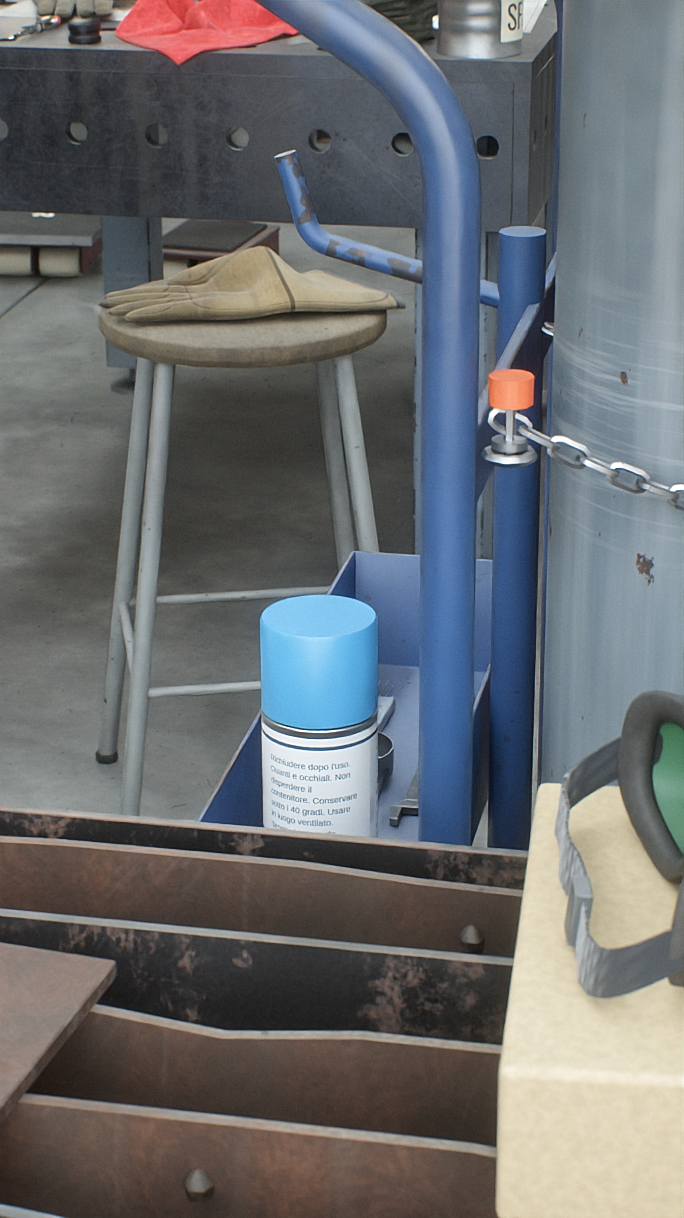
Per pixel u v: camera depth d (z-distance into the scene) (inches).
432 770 50.01
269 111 115.98
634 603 50.03
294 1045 39.30
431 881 44.16
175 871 44.94
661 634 49.89
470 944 44.00
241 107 116.17
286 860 44.63
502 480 58.37
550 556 52.58
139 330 104.63
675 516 48.88
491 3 112.76
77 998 39.58
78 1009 39.32
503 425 51.67
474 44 113.38
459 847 45.59
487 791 63.04
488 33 113.22
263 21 121.26
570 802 39.96
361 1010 42.02
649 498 49.06
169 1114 37.07
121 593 117.92
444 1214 36.61
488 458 47.36
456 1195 36.44
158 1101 40.21
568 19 48.28
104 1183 37.64
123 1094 40.30
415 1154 36.33
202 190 118.02
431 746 49.83
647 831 39.12
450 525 47.99
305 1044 39.25
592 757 39.82
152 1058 39.93
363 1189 36.73
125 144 117.95
